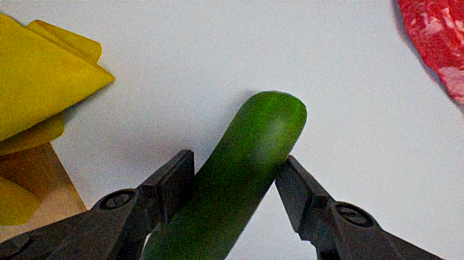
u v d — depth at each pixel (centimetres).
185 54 9.7
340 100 10.2
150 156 10.8
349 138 10.7
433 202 11.5
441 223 11.8
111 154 10.8
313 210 5.0
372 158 10.9
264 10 9.3
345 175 11.1
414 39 9.2
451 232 11.9
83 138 10.6
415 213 11.6
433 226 11.8
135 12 9.3
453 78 9.2
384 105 10.3
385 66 9.9
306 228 5.4
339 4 9.3
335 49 9.7
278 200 11.4
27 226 11.2
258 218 11.7
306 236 5.7
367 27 9.5
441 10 8.0
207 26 9.5
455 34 8.2
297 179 6.1
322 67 9.9
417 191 11.3
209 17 9.4
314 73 10.0
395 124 10.5
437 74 9.7
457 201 11.5
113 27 9.5
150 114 10.3
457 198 11.5
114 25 9.4
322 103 10.3
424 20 8.3
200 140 10.7
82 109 10.3
